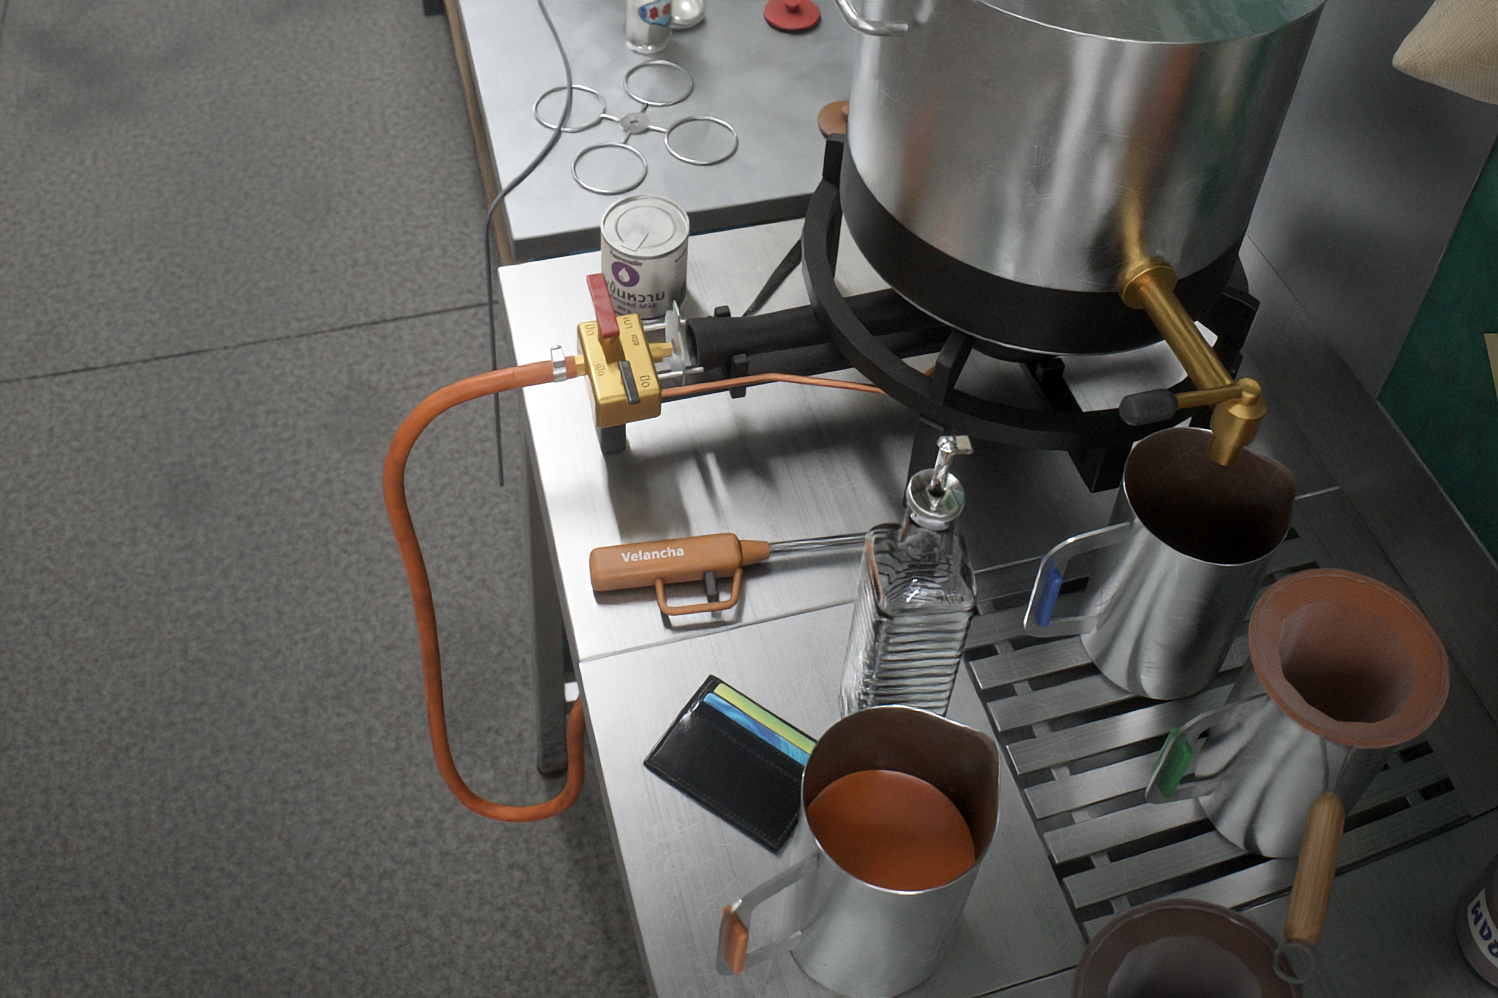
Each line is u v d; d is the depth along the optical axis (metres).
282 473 2.148
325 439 2.199
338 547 2.055
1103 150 0.929
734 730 0.989
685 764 0.968
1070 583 1.121
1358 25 1.086
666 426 1.194
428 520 2.096
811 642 1.050
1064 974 0.868
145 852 1.693
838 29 1.720
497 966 1.620
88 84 2.825
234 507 2.098
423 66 2.914
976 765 0.839
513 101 1.589
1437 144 1.019
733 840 0.935
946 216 1.008
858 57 1.072
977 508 1.145
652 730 0.993
